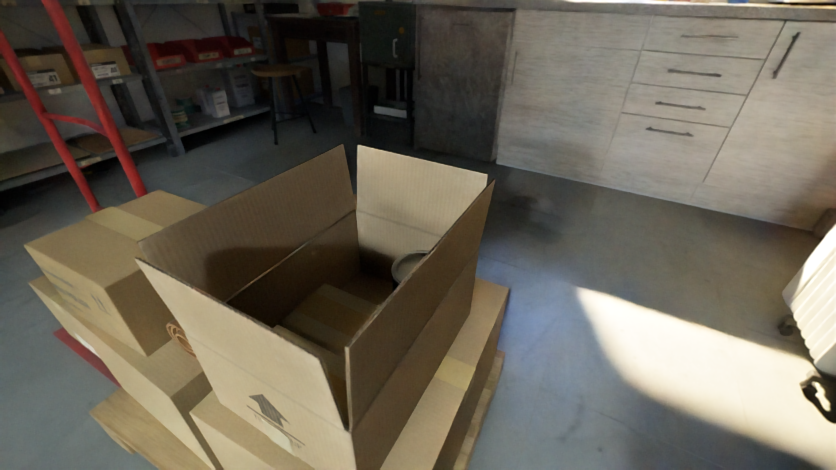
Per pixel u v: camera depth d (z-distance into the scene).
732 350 1.143
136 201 0.743
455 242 0.463
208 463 0.707
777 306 1.310
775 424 0.947
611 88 1.792
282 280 0.596
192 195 1.917
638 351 1.133
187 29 2.587
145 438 0.768
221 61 2.444
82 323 0.679
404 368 0.450
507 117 2.107
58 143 0.997
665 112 1.735
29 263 1.431
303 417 0.400
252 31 2.873
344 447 0.384
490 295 0.762
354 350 0.294
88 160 1.942
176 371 0.599
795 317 1.142
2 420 0.918
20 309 1.230
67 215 1.730
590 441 0.903
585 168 2.099
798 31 1.406
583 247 1.592
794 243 1.649
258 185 0.514
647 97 1.740
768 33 1.447
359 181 0.694
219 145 2.524
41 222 1.676
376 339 0.332
